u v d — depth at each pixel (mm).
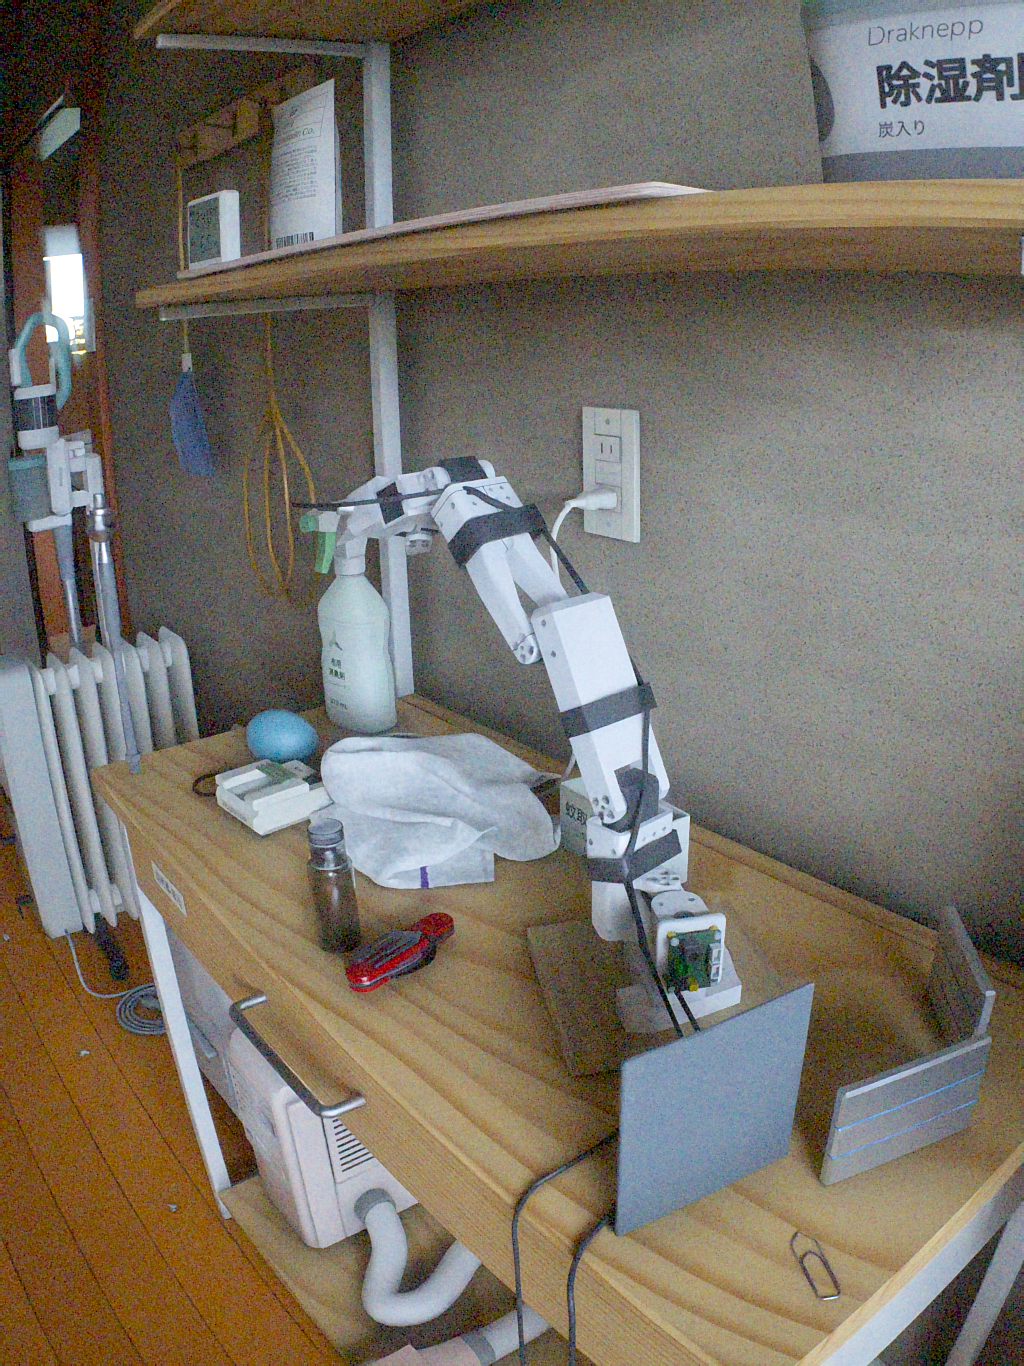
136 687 1807
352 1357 1012
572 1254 487
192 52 1532
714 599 907
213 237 962
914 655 755
